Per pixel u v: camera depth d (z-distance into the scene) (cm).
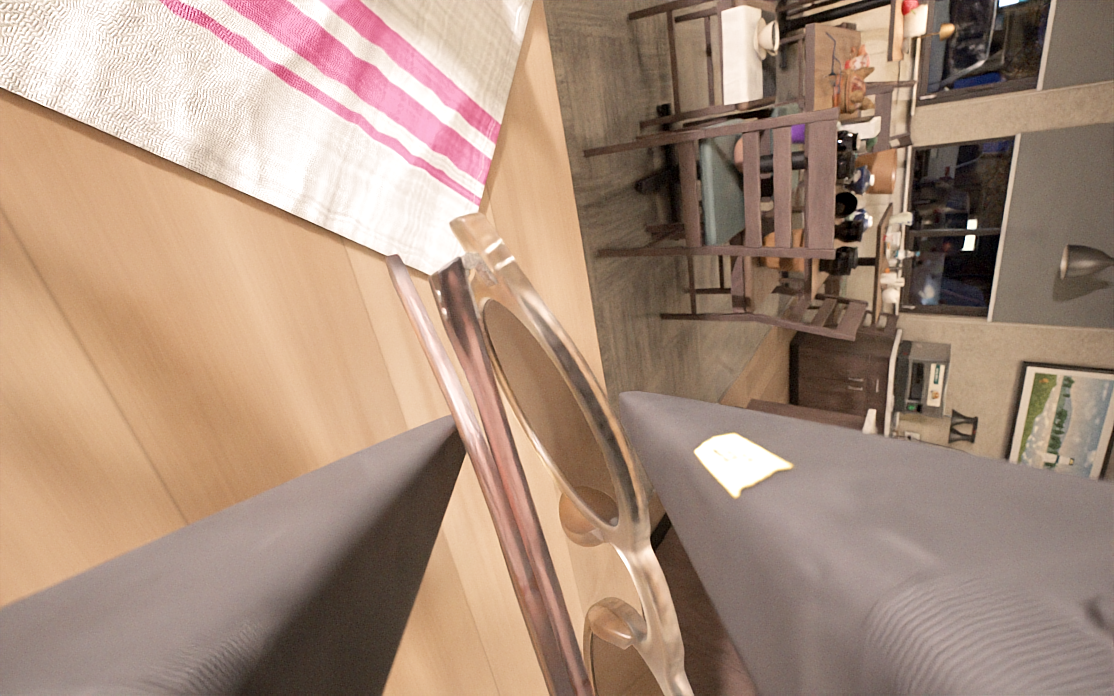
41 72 13.5
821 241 147.6
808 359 466.4
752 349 384.9
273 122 18.2
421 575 6.4
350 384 21.7
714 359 320.2
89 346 14.9
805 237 173.5
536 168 30.0
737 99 189.8
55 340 14.3
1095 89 335.9
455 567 27.7
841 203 189.1
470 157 25.7
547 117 30.4
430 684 27.0
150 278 15.9
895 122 405.4
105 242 15.0
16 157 13.4
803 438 5.3
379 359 22.7
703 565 5.4
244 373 18.3
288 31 18.3
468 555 28.4
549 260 31.8
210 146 16.7
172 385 16.6
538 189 30.3
